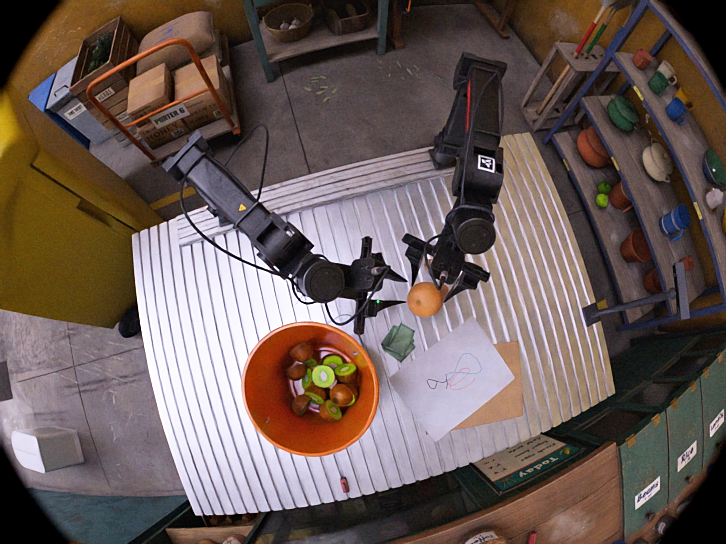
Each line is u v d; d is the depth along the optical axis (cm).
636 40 115.4
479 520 70.8
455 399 90.8
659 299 62.9
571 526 68.6
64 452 134.1
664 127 98.2
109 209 104.9
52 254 89.1
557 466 82.3
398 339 92.9
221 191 55.2
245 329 95.2
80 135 183.7
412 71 204.4
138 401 160.7
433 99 199.3
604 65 117.1
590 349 93.7
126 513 114.7
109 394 160.8
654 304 158.1
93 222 102.1
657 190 132.5
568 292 97.3
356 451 88.2
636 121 127.0
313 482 86.1
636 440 72.3
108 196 102.3
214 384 91.7
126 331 154.4
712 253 89.6
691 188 94.1
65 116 152.5
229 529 102.8
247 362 66.5
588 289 97.5
